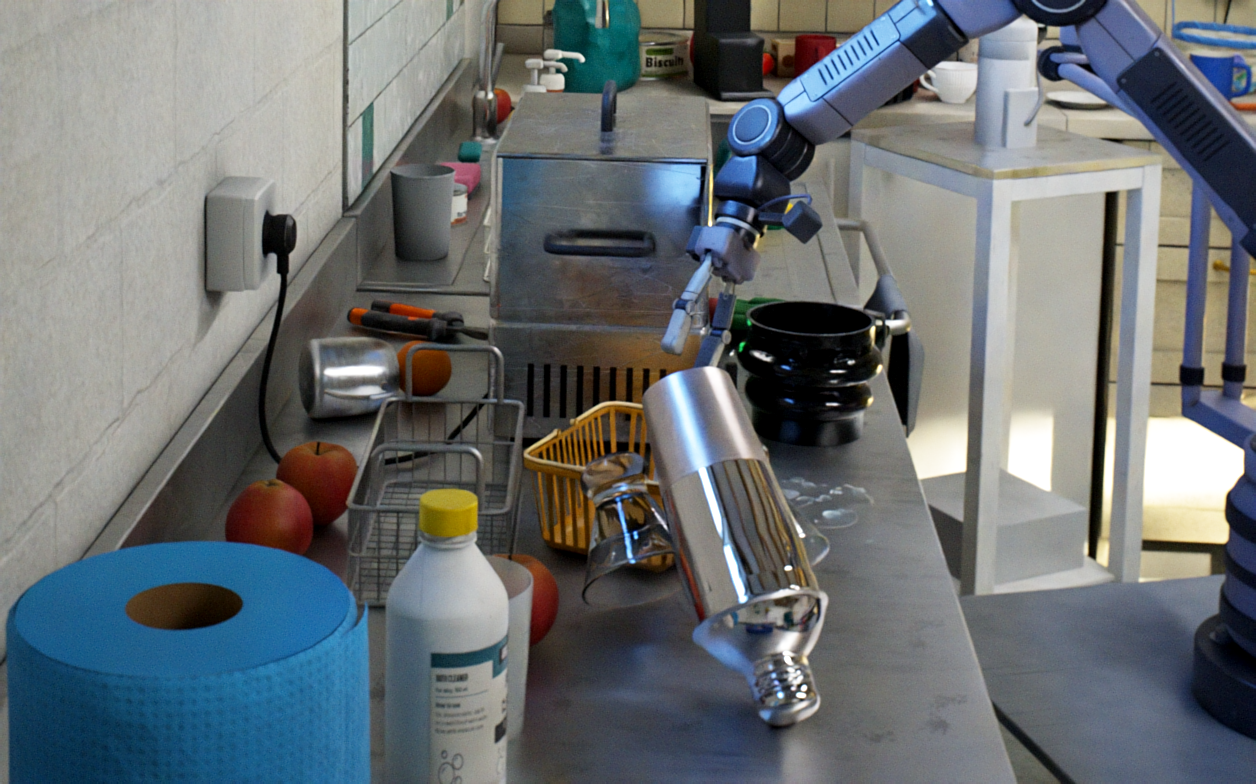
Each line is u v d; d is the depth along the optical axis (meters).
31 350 1.284
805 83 1.774
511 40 4.414
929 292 3.825
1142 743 1.659
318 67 2.278
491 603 1.190
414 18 3.025
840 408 1.906
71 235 1.363
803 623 1.356
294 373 2.060
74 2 1.356
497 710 1.199
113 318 1.470
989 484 3.187
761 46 3.856
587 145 1.896
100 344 1.439
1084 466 3.837
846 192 3.818
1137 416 3.310
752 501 1.393
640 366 1.867
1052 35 4.318
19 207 1.254
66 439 1.363
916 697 1.405
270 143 2.020
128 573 1.097
